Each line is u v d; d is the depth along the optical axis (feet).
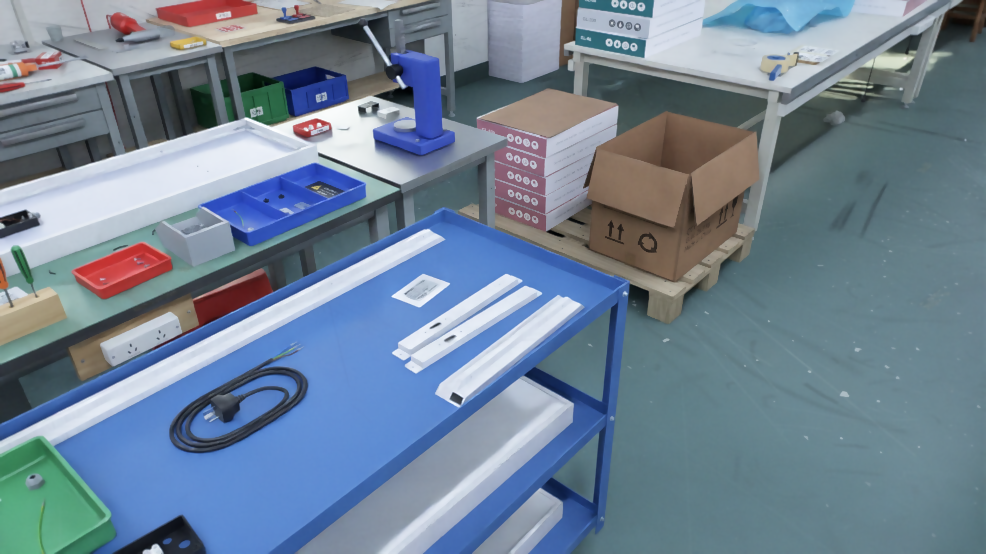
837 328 8.894
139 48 10.706
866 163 13.098
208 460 3.455
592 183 9.099
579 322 4.251
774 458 7.103
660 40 10.796
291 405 3.743
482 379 3.852
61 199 6.180
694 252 9.176
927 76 17.315
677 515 6.535
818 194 12.062
